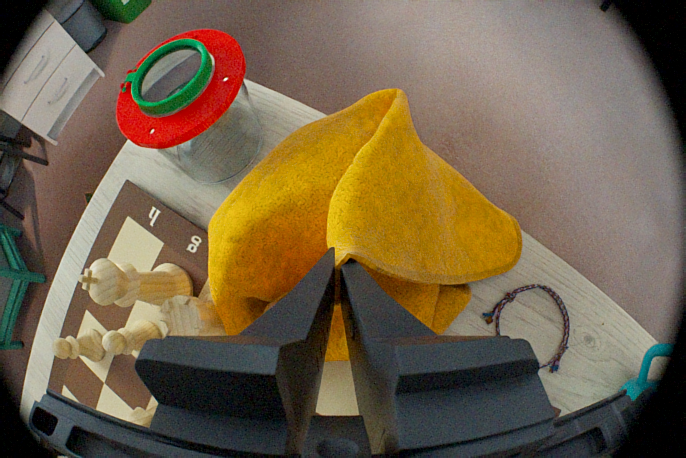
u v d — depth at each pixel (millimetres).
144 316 183
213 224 163
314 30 1148
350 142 151
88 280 107
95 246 195
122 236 196
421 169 158
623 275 888
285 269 166
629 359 170
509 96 1058
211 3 1234
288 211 146
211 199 212
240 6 1211
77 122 1125
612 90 1076
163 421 51
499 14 1170
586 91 1070
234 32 1169
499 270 190
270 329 74
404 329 74
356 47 1119
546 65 1098
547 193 971
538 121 1033
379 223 135
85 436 51
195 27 1196
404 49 1113
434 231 158
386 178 142
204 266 189
